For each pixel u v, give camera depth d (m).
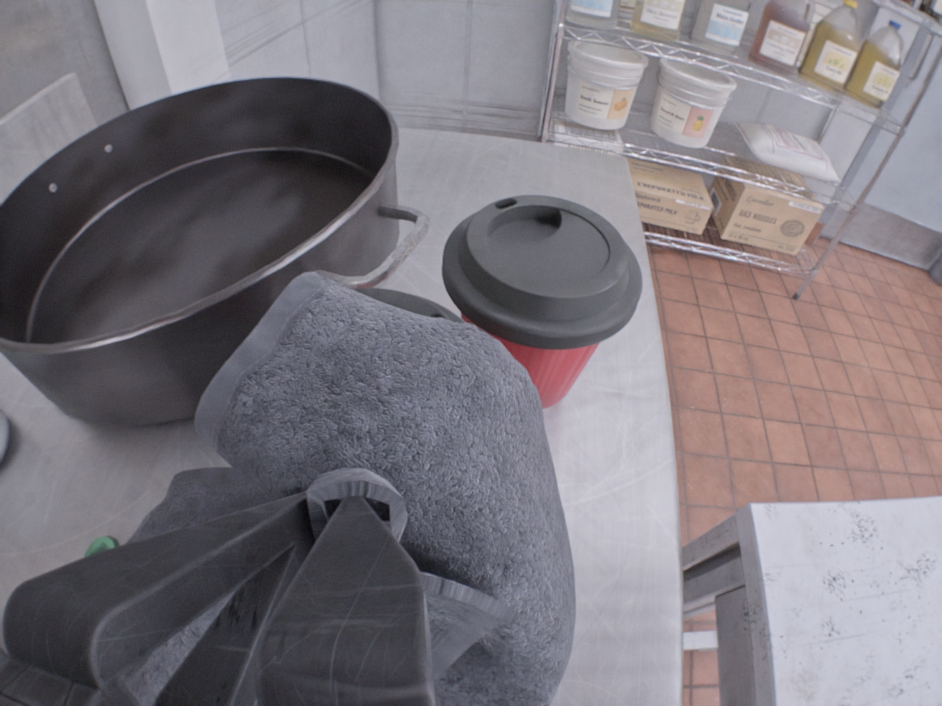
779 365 1.468
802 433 1.296
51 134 0.424
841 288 1.778
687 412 1.333
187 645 0.117
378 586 0.057
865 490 1.166
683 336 1.524
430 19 1.492
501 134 1.850
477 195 0.401
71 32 0.415
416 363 0.140
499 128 1.829
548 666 0.137
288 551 0.097
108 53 0.494
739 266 1.796
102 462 0.226
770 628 0.171
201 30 0.562
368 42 1.507
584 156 0.462
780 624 0.171
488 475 0.141
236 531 0.079
